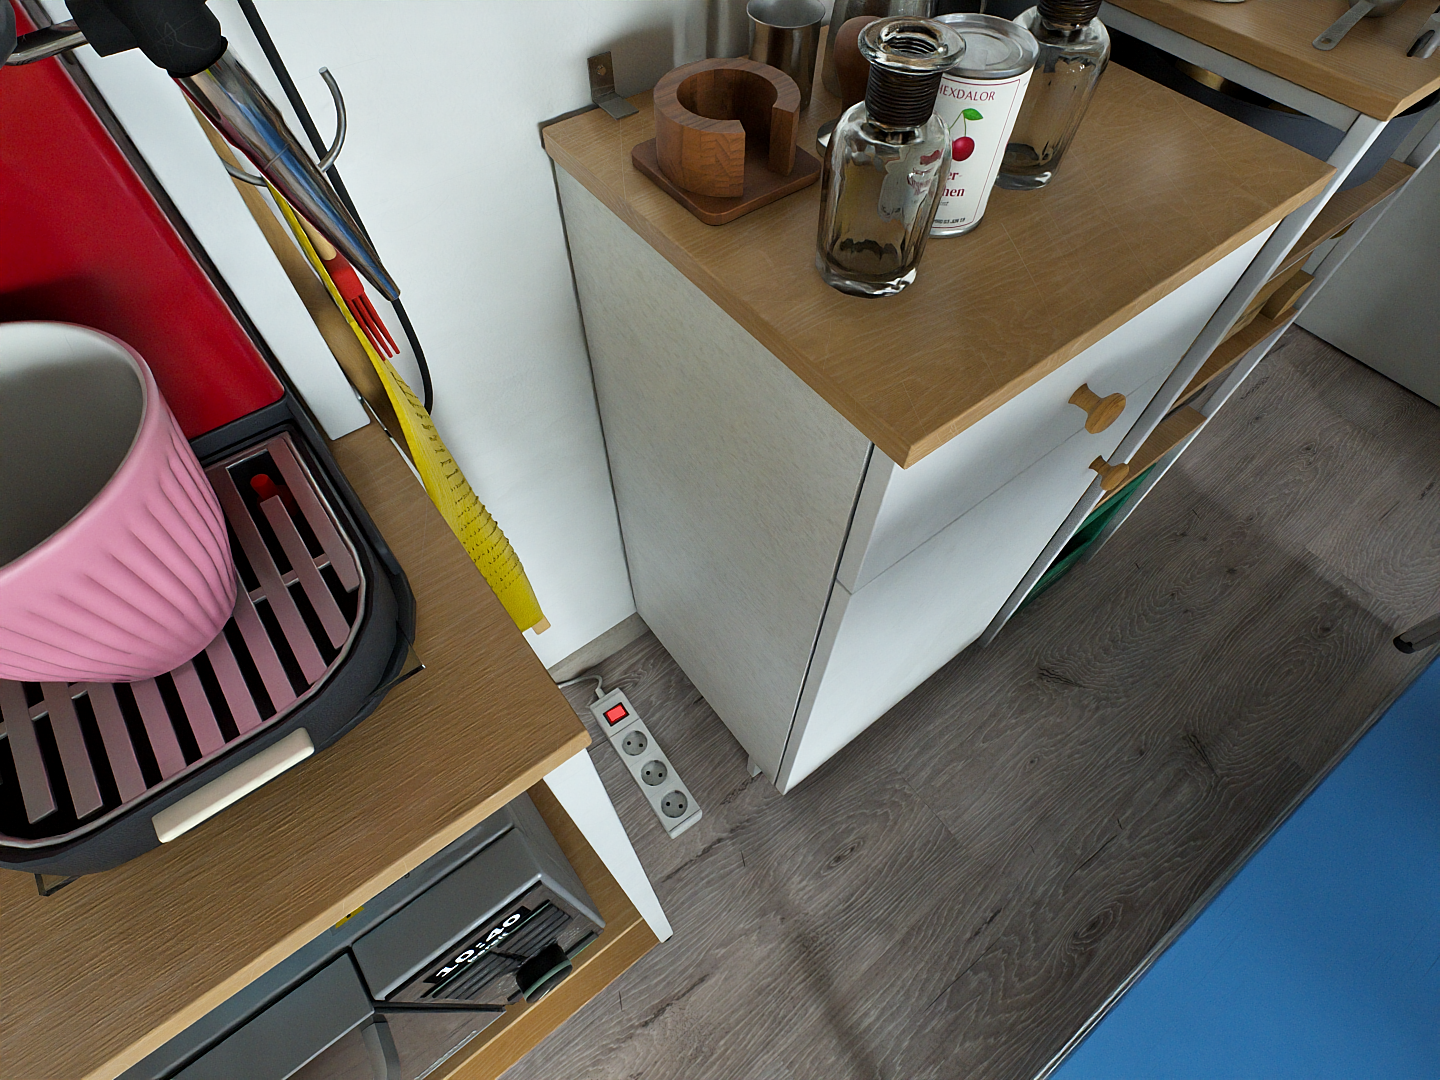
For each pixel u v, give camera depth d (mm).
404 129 490
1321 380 1610
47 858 214
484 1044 656
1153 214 487
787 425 479
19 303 225
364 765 266
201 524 218
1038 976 992
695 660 1035
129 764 229
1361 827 882
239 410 292
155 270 241
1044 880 1056
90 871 230
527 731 273
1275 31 546
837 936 1015
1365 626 1284
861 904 1037
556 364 723
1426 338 1517
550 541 925
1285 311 851
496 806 269
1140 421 781
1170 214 488
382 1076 383
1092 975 993
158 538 199
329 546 273
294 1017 376
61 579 177
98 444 240
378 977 387
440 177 527
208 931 237
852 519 483
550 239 620
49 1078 216
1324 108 530
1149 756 1155
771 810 1105
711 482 638
